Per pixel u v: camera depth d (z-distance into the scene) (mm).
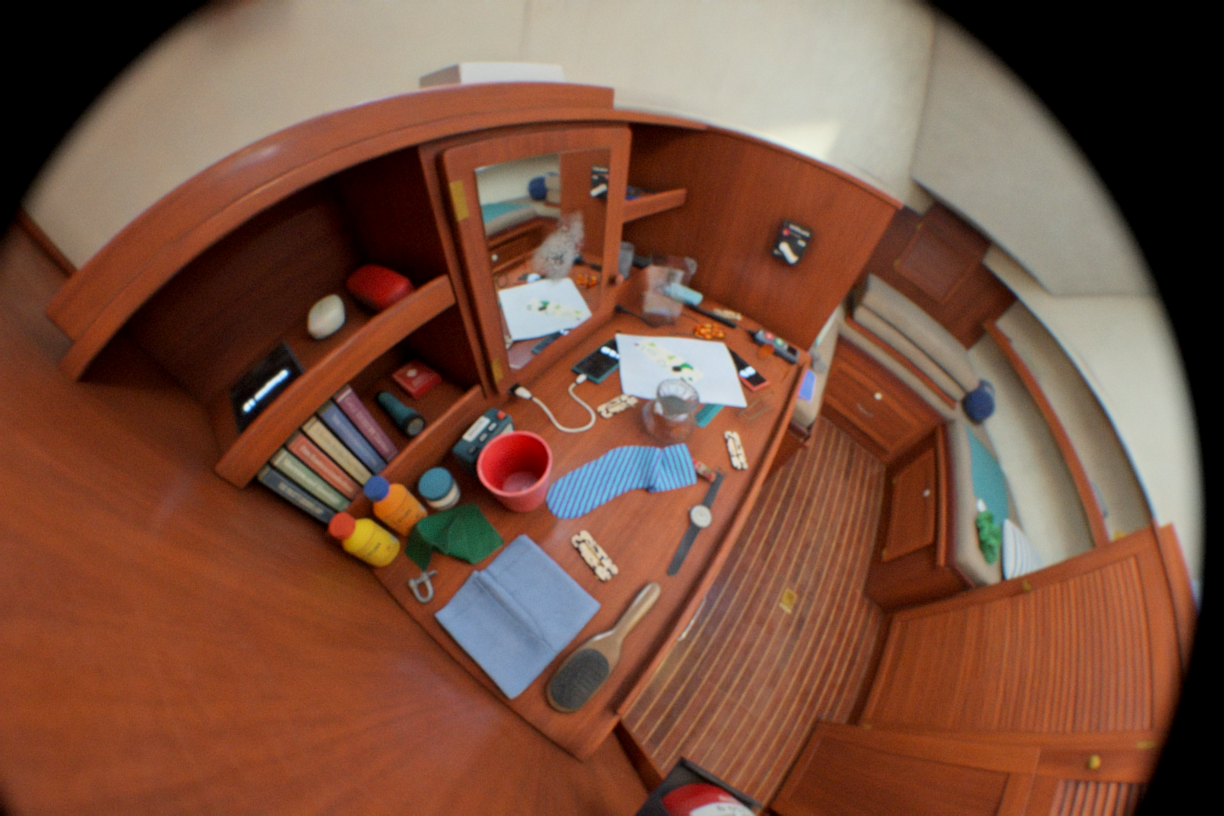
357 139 125
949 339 882
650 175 556
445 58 141
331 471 387
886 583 1076
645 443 566
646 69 232
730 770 972
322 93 112
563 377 631
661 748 1023
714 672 1128
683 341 677
